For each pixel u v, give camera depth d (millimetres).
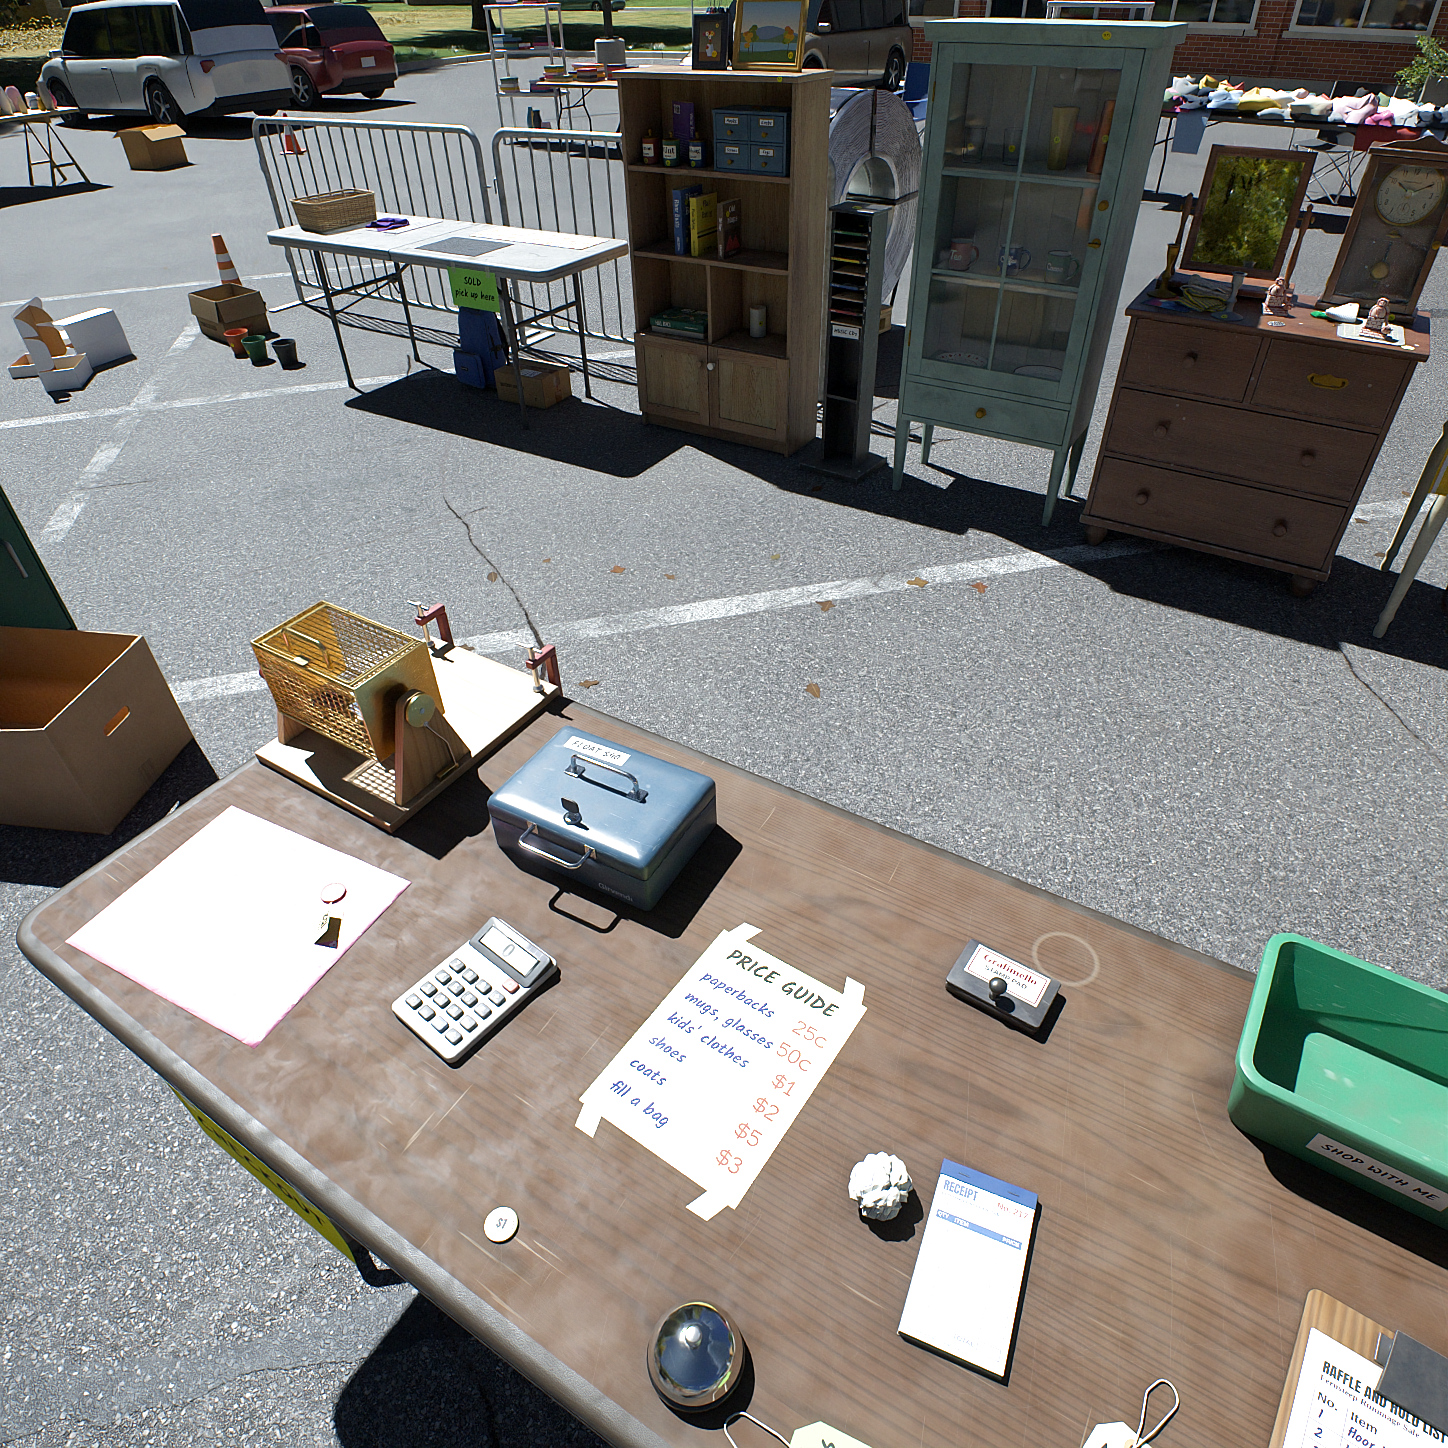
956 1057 996
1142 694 2669
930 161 2967
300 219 4434
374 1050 1014
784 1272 832
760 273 3854
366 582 3242
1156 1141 918
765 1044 1013
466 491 3794
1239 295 2865
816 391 4016
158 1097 1752
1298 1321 787
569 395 4617
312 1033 1031
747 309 3980
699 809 1198
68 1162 1652
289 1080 987
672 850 1159
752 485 3783
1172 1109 943
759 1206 879
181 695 2751
